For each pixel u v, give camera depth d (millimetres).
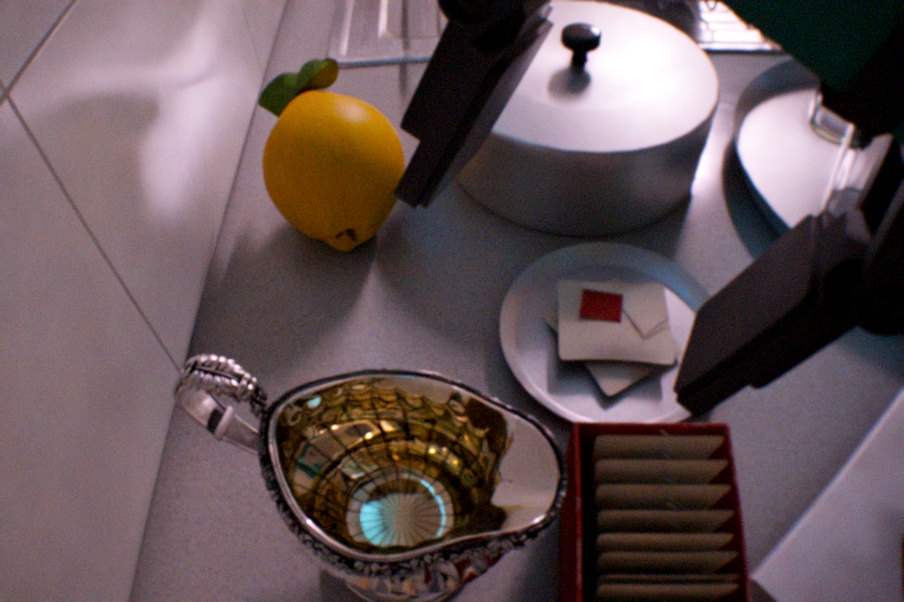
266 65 568
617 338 324
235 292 415
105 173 300
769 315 103
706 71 361
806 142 398
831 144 393
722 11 522
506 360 336
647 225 383
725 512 219
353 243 407
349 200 365
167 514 332
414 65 531
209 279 426
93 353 288
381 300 390
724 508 242
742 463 286
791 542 244
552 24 117
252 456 344
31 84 241
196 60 410
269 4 579
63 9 260
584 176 351
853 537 237
